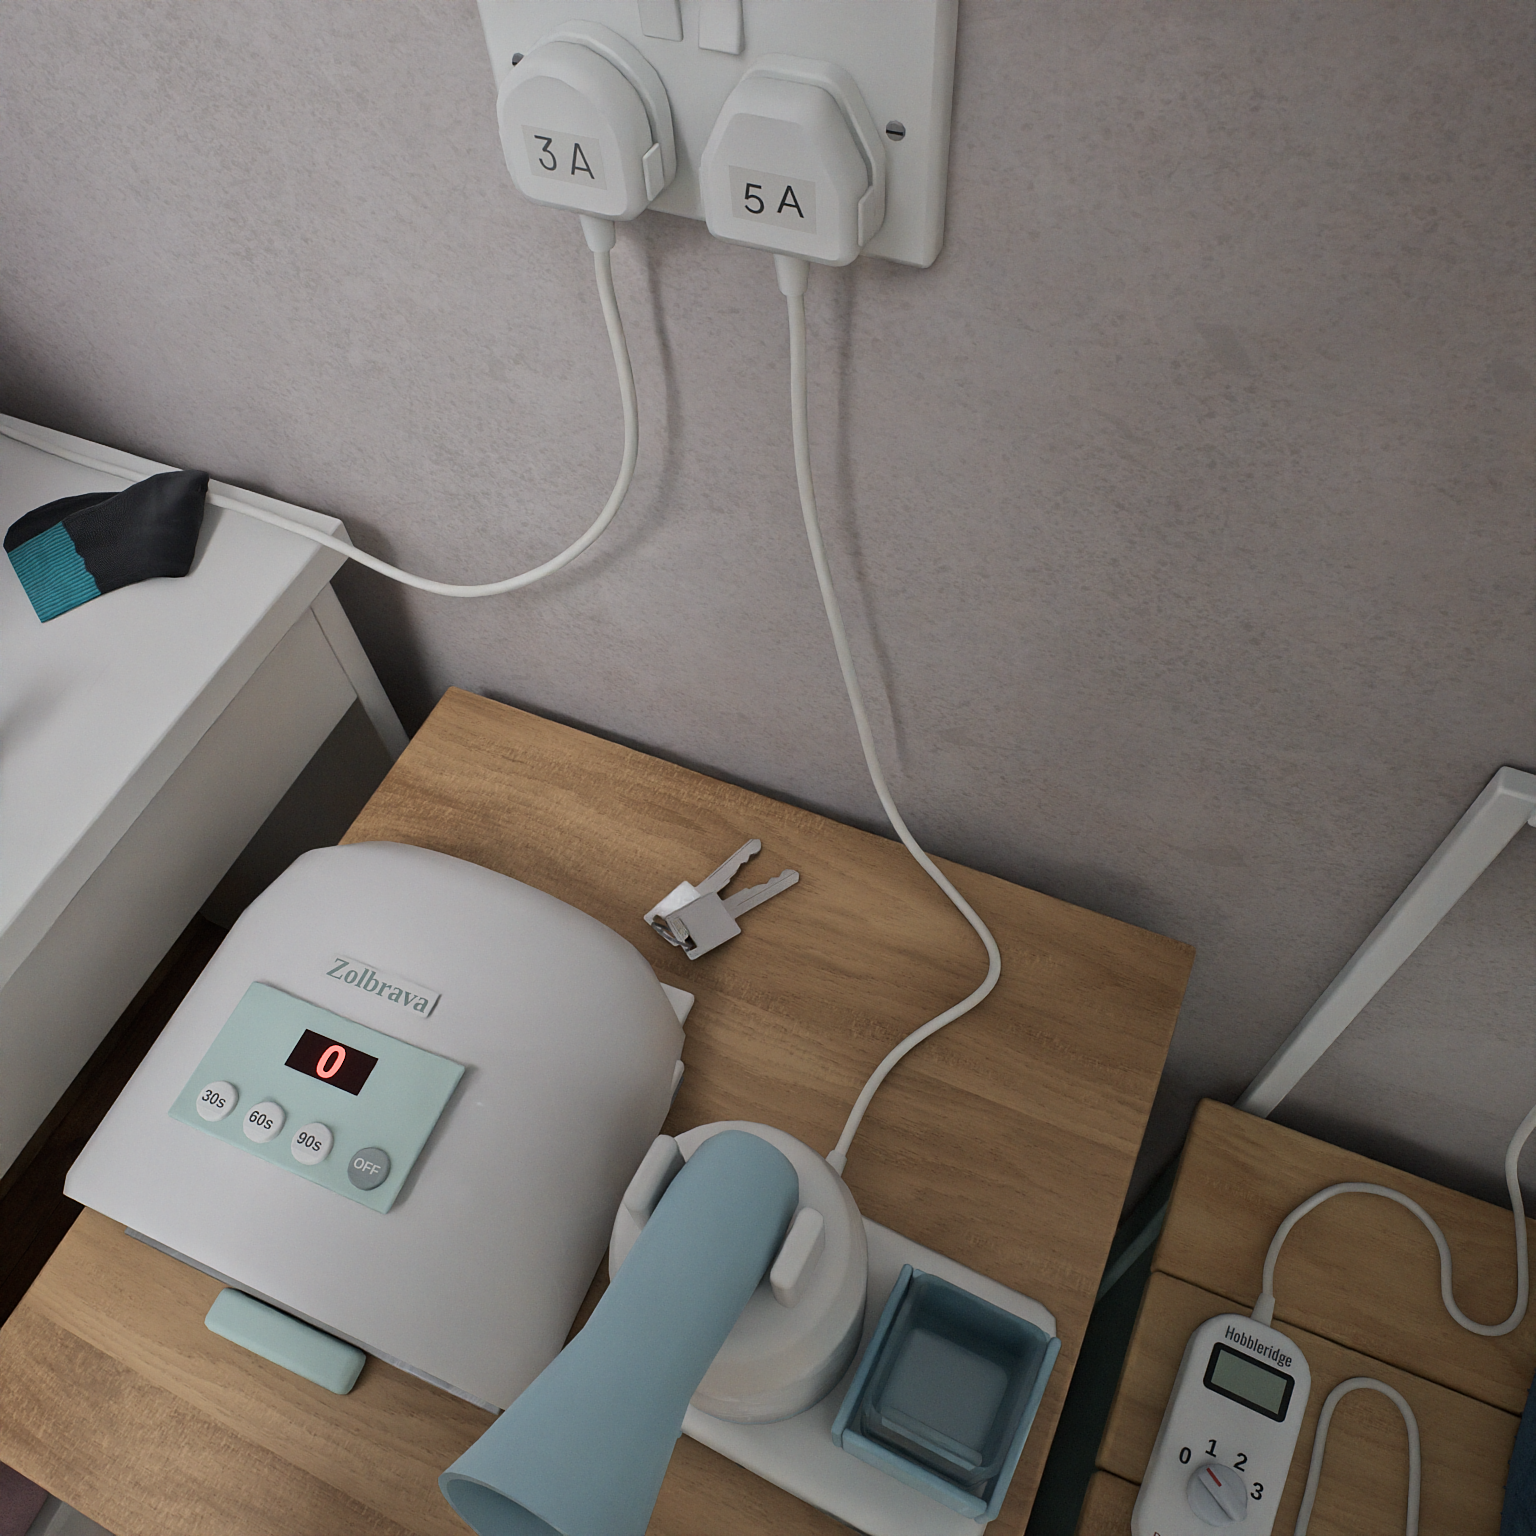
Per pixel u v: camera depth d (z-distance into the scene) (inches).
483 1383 17.80
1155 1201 32.25
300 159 17.88
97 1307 20.63
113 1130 19.29
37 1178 47.41
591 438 20.20
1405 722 17.64
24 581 23.32
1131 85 12.31
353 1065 18.82
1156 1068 21.99
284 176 18.29
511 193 16.78
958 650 20.60
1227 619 17.53
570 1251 19.17
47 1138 48.22
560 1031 19.67
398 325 19.94
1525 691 16.27
